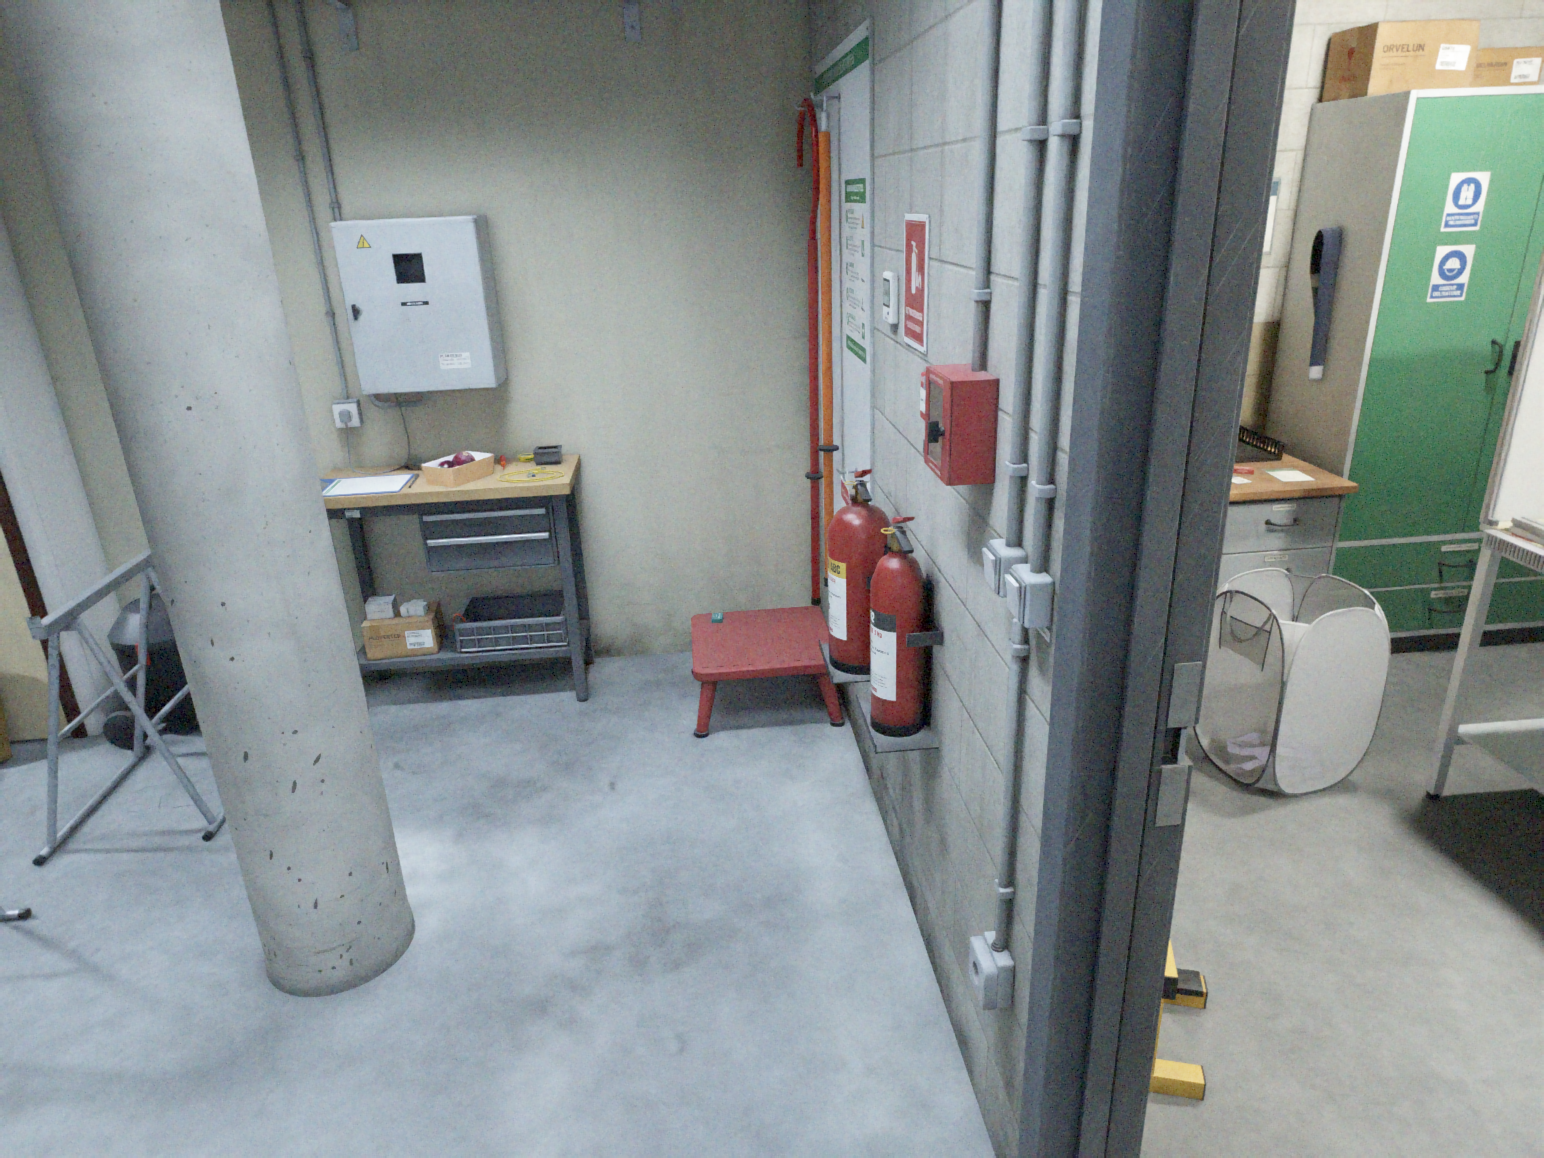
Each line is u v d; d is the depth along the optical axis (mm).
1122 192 1052
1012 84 1382
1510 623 3711
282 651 2036
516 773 3191
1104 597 1223
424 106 3210
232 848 2873
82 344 3372
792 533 3853
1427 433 3401
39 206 3211
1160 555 1194
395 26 3122
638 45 3204
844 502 2903
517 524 3373
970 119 1585
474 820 2956
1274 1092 1977
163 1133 1988
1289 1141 1876
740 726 3417
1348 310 3341
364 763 2259
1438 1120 1905
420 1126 1980
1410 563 3578
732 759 3219
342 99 3181
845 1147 1900
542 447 3551
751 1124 1955
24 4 1588
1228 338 1119
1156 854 1374
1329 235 3350
